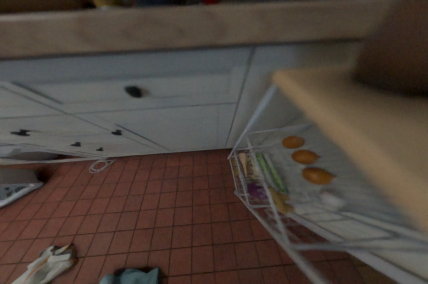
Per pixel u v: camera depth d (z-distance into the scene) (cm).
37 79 18.7
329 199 24.1
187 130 45.4
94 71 18.1
